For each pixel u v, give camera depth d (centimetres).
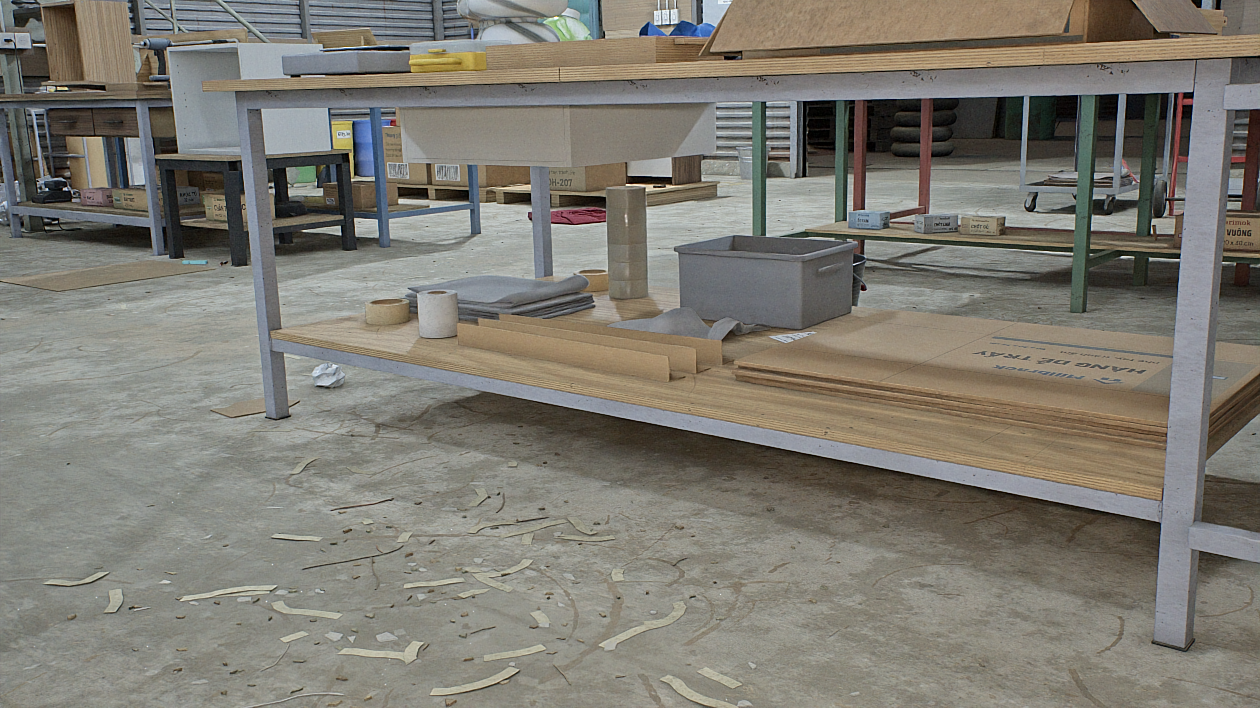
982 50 160.7
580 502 227.7
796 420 198.7
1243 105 144.8
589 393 224.9
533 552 203.7
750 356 228.3
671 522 216.0
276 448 268.2
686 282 287.6
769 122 1016.8
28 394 324.2
